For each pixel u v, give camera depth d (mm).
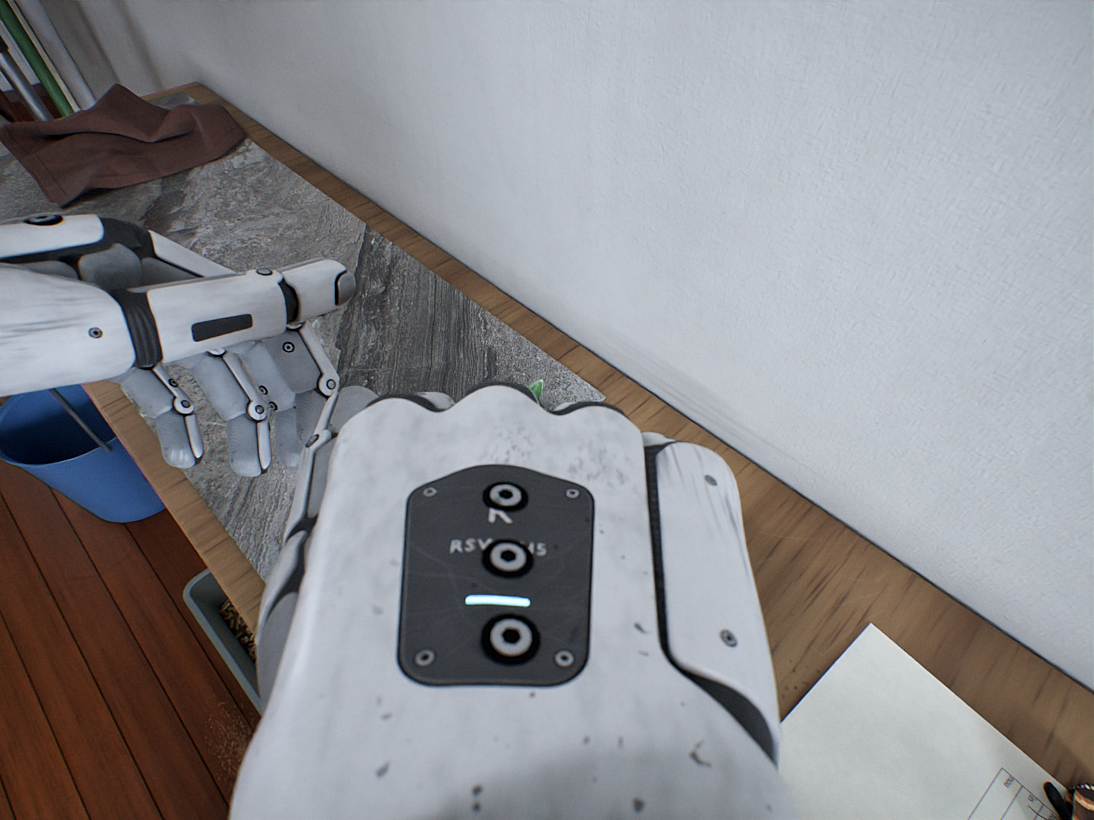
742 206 276
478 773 58
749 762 64
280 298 169
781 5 220
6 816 1010
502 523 89
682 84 264
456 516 90
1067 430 230
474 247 468
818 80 224
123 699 1122
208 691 1132
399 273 476
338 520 91
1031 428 239
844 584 316
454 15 343
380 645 72
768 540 332
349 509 92
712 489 104
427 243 507
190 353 157
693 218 300
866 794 256
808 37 219
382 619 75
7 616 1220
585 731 63
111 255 151
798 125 238
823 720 273
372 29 407
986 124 196
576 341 437
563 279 407
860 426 297
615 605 79
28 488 1411
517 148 367
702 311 330
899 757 265
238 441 219
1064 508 248
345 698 65
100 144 577
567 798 57
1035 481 250
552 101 325
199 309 153
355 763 59
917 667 289
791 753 265
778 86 236
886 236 238
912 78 203
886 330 259
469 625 73
